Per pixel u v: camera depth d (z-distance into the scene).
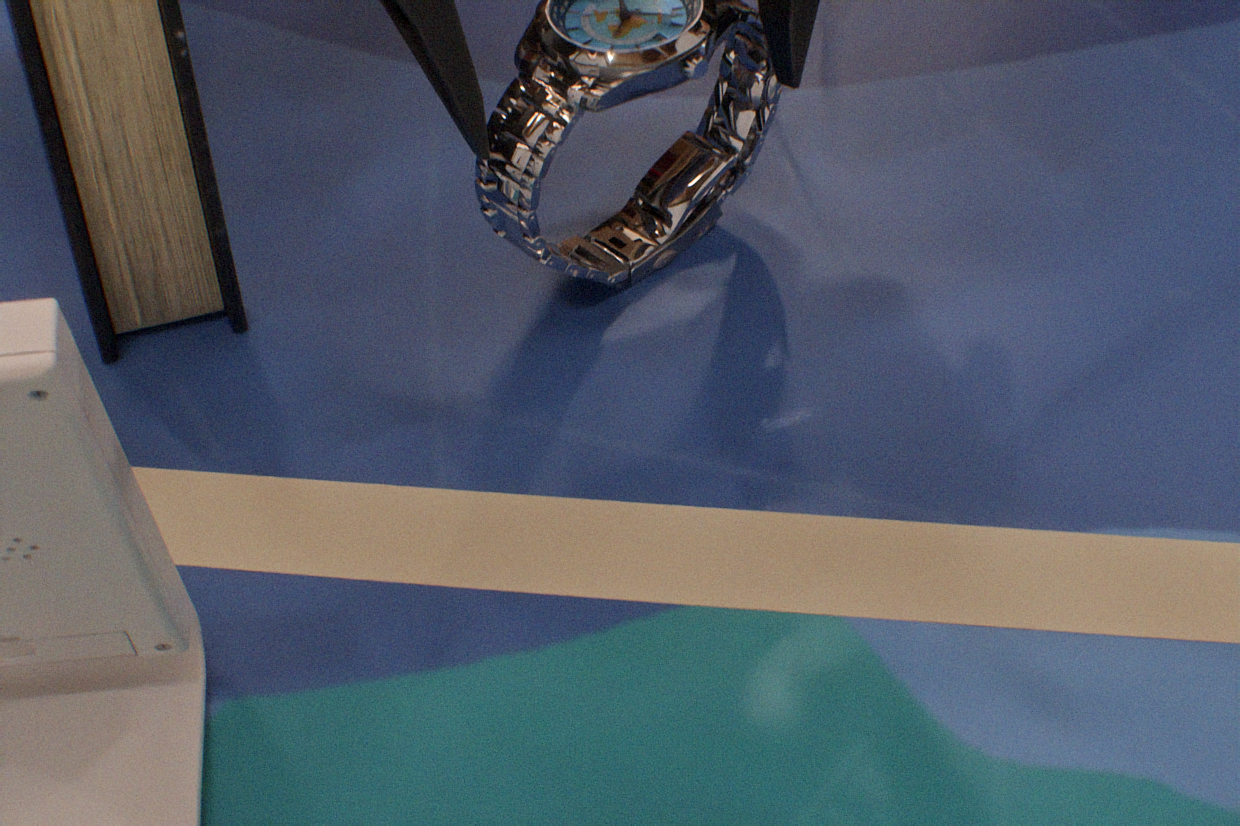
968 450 0.563
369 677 0.527
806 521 0.550
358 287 0.615
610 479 0.563
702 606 0.535
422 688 0.524
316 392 0.589
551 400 0.583
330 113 0.665
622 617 0.534
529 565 0.546
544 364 0.591
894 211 0.623
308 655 0.532
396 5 0.565
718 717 0.514
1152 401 0.570
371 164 0.649
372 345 0.600
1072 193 0.624
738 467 0.564
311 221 0.634
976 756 0.502
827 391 0.579
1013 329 0.590
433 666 0.528
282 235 0.631
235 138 0.660
